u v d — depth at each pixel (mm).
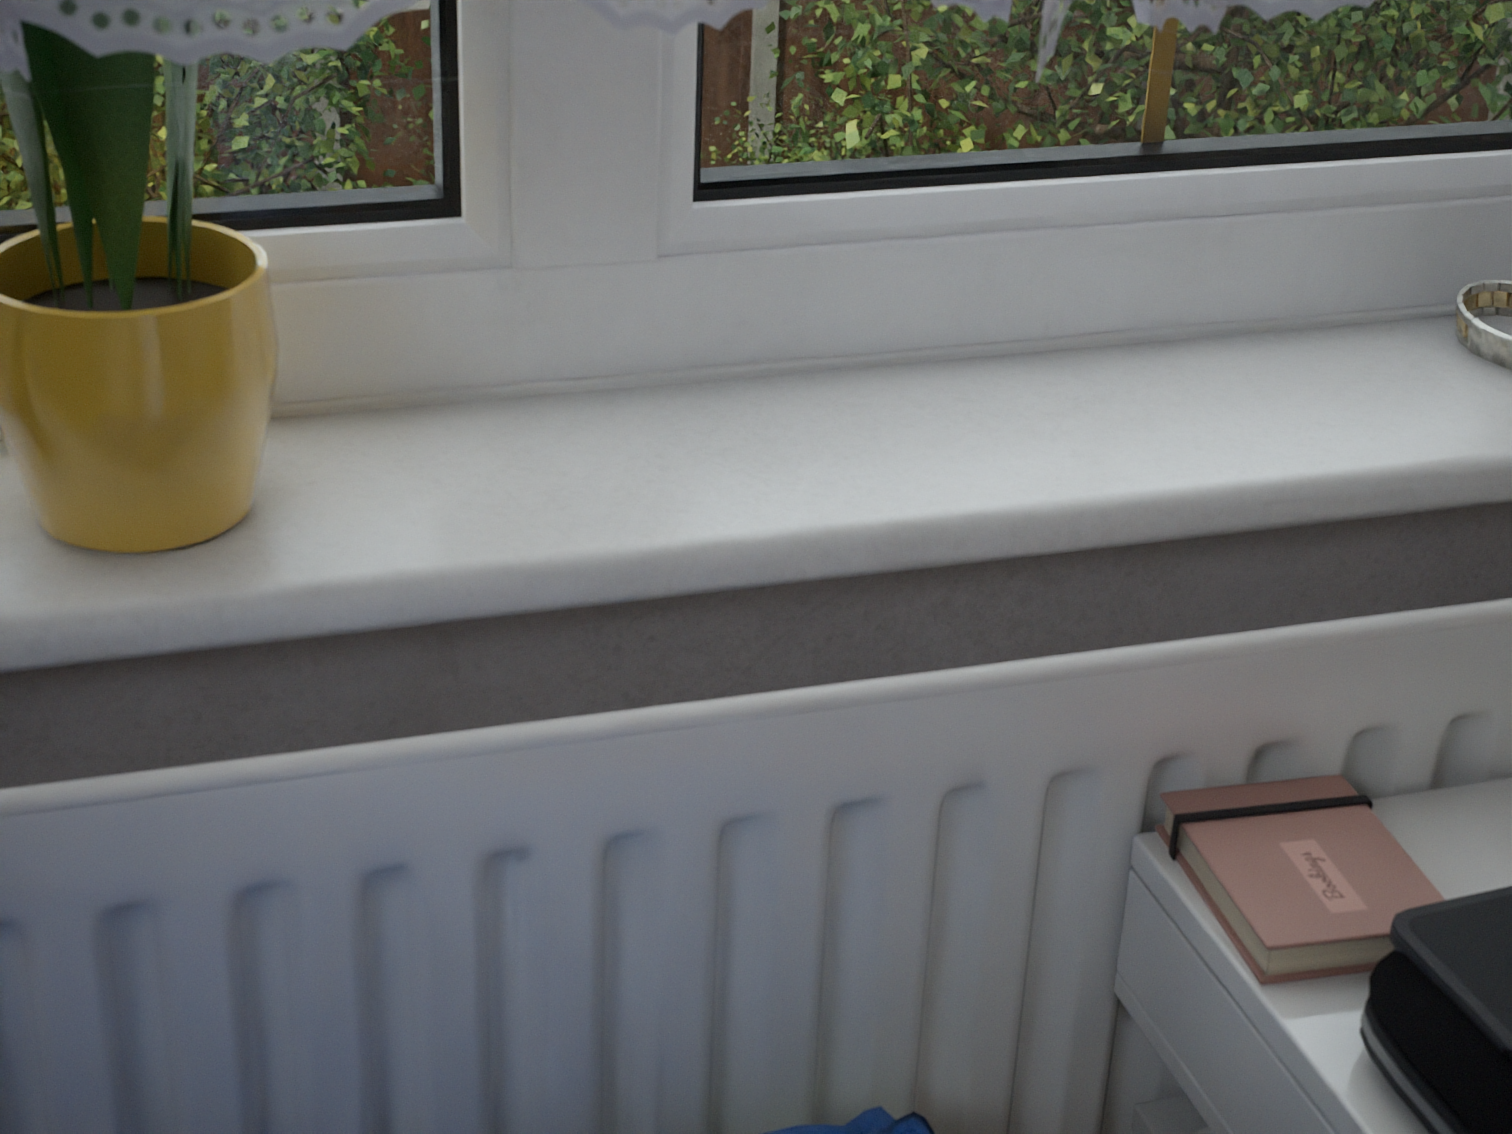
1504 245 1199
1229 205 1144
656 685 1011
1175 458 1033
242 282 945
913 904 999
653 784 931
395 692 973
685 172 1057
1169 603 1074
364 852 903
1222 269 1155
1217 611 1085
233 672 947
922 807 976
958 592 1036
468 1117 979
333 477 984
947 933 1027
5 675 917
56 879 868
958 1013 1043
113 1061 913
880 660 1040
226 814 879
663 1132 1015
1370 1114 853
